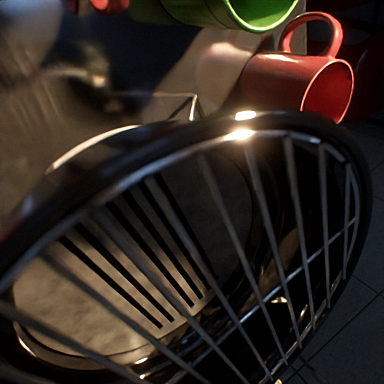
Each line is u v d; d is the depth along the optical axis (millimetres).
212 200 214
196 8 219
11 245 69
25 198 122
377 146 1163
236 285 270
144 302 227
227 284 277
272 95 302
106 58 256
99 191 80
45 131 257
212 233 232
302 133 114
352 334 707
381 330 696
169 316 282
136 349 250
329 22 279
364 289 776
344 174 145
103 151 120
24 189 271
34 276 165
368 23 1036
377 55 948
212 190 98
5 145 246
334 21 277
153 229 242
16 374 91
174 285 290
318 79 333
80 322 201
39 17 219
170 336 265
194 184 197
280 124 108
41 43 226
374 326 706
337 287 228
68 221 78
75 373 204
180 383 248
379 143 1172
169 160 86
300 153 147
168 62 287
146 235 196
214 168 200
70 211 79
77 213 79
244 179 222
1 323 154
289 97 284
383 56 968
